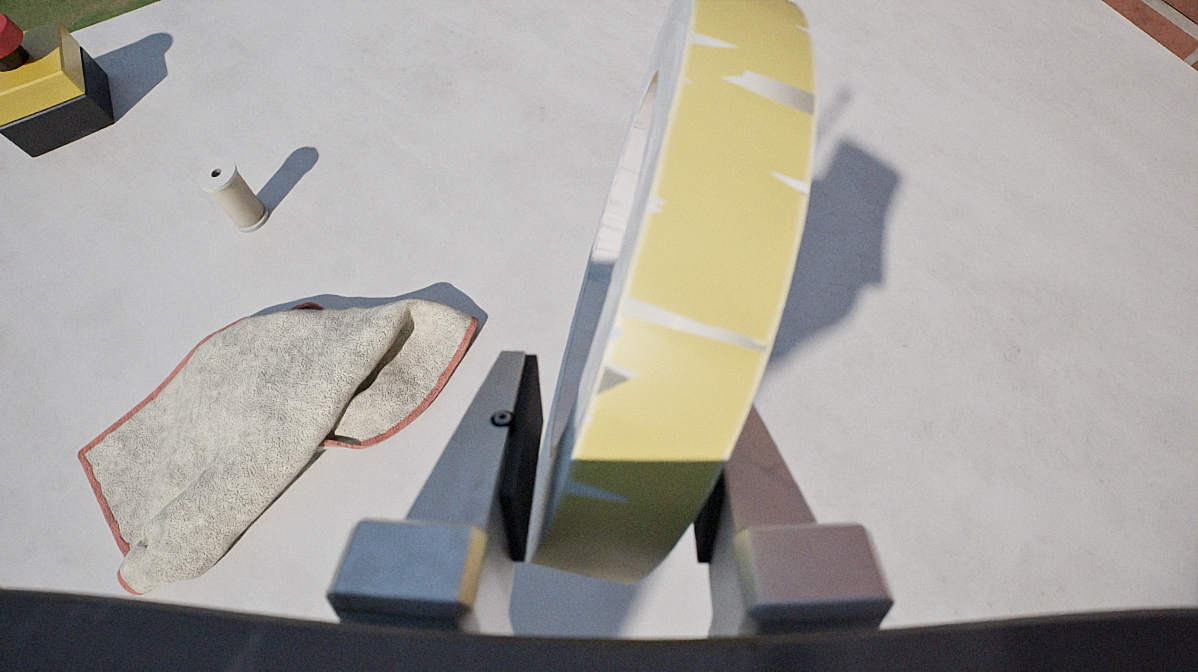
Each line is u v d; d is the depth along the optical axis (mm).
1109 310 360
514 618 270
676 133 63
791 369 330
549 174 381
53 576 262
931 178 398
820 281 356
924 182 396
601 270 160
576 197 374
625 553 80
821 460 309
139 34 437
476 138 392
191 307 331
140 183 369
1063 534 294
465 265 350
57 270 338
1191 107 462
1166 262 381
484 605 60
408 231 358
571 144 392
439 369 317
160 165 376
